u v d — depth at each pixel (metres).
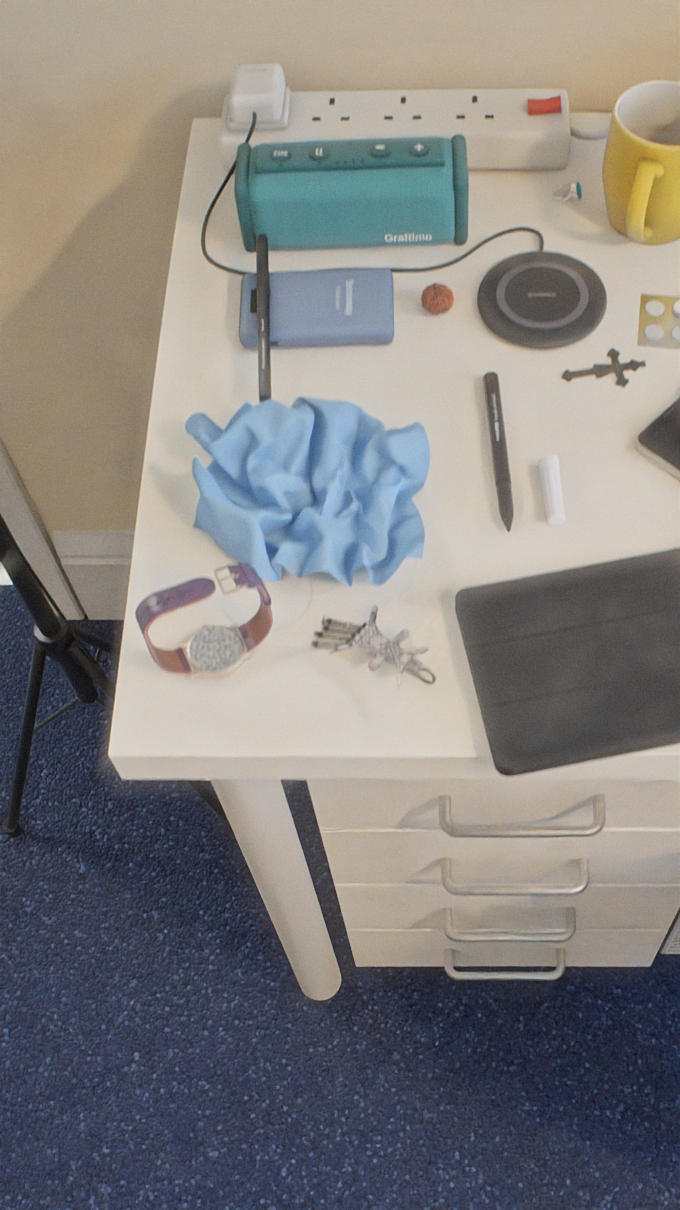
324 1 0.911
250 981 1.464
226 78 0.972
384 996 1.455
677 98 0.873
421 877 1.158
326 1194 1.366
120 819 1.551
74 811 1.555
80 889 1.513
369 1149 1.385
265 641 0.783
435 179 0.861
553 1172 1.373
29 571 1.171
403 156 0.861
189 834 1.542
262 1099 1.408
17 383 1.289
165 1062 1.426
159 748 0.753
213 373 0.872
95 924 1.495
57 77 0.965
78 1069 1.424
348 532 0.811
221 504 0.778
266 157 0.863
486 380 0.853
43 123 1.005
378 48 0.950
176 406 0.860
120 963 1.475
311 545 0.798
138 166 1.049
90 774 1.576
